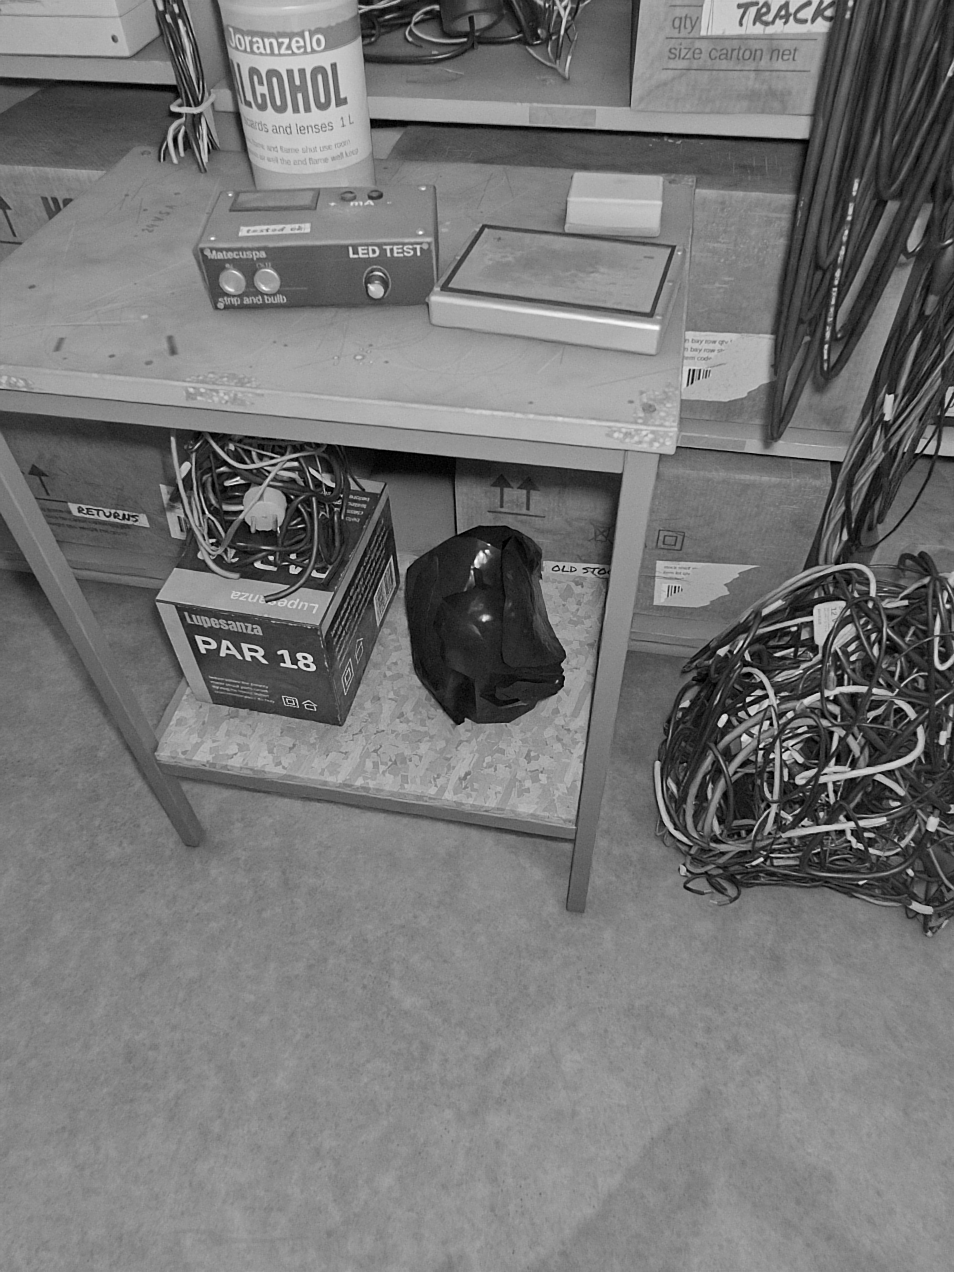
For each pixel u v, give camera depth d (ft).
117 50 2.521
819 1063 2.914
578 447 1.738
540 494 3.535
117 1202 2.694
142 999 3.098
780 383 1.995
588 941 3.202
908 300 2.775
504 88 2.496
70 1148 2.794
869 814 2.669
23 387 1.851
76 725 3.895
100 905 3.333
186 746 3.023
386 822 3.542
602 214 2.117
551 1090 2.876
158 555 4.276
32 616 4.341
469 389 1.729
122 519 4.126
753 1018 3.012
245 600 2.748
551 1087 2.882
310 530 2.668
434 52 2.703
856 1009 3.025
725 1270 2.551
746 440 3.070
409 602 2.986
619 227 2.134
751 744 2.766
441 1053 2.959
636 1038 2.977
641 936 3.210
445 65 2.642
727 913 3.261
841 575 2.784
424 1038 2.992
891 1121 2.796
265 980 3.133
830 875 2.802
